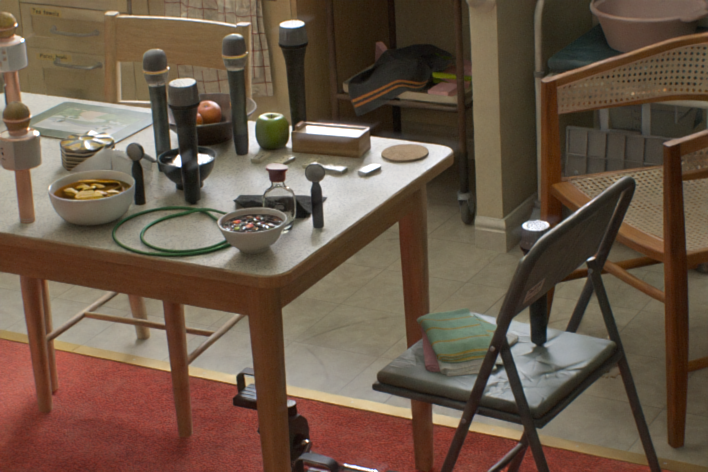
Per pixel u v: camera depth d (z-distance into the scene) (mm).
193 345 5227
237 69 4249
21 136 3955
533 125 5770
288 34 4312
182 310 4656
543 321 3984
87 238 3932
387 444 4671
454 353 3945
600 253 4012
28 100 4766
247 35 4820
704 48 5505
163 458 4668
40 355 4861
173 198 4110
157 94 4187
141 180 4066
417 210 4295
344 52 6115
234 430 4778
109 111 4641
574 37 5951
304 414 4835
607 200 3801
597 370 3952
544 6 5728
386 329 5253
